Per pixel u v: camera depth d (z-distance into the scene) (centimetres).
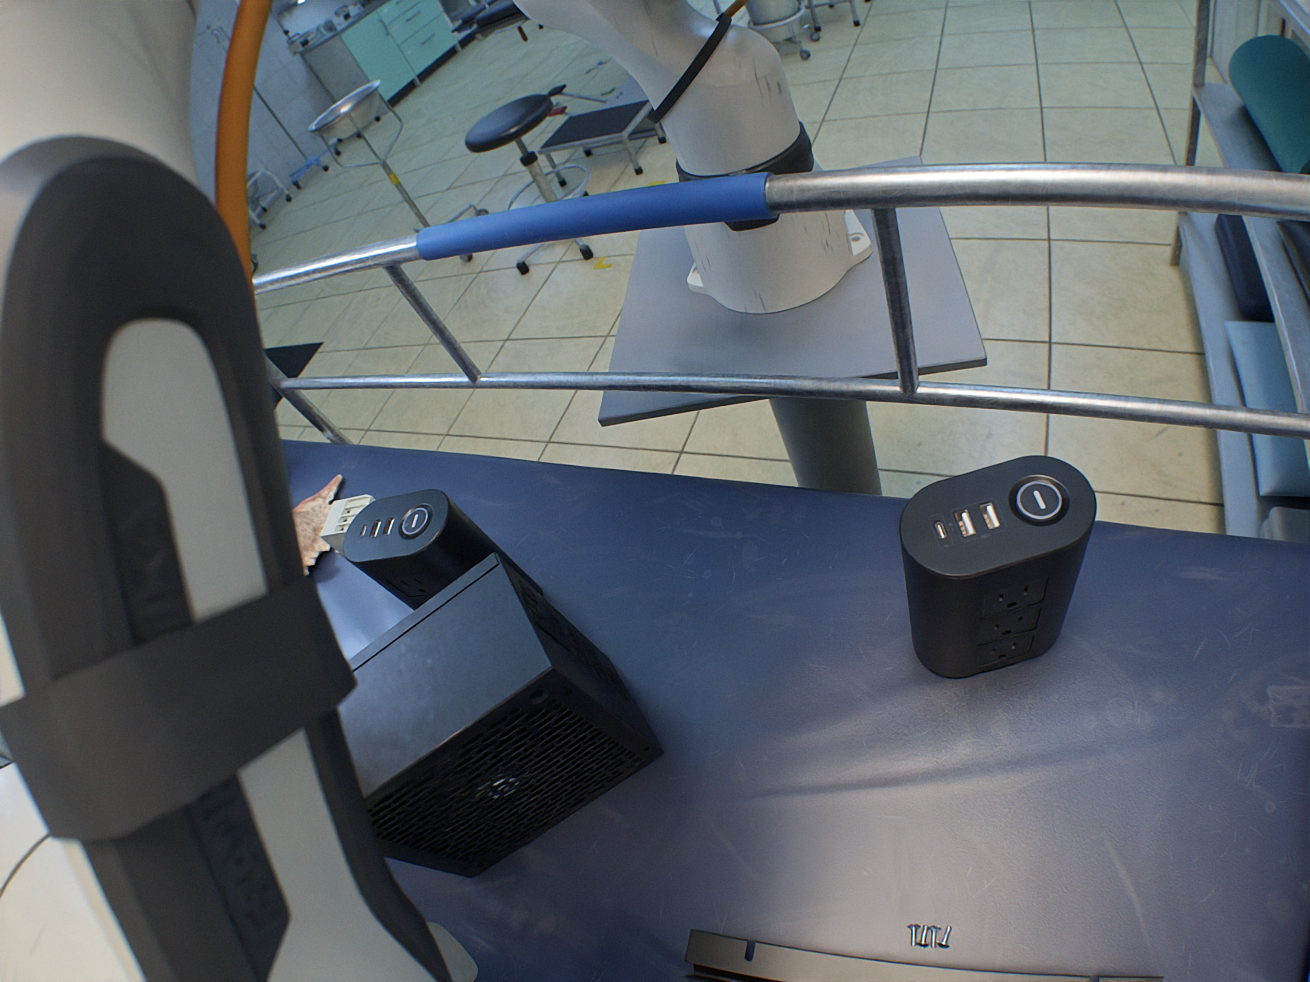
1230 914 24.3
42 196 7.5
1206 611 33.2
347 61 510.6
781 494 50.2
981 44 241.4
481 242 45.4
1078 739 32.8
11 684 8.0
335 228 391.2
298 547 12.8
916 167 30.7
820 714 39.8
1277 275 74.9
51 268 7.6
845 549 45.7
